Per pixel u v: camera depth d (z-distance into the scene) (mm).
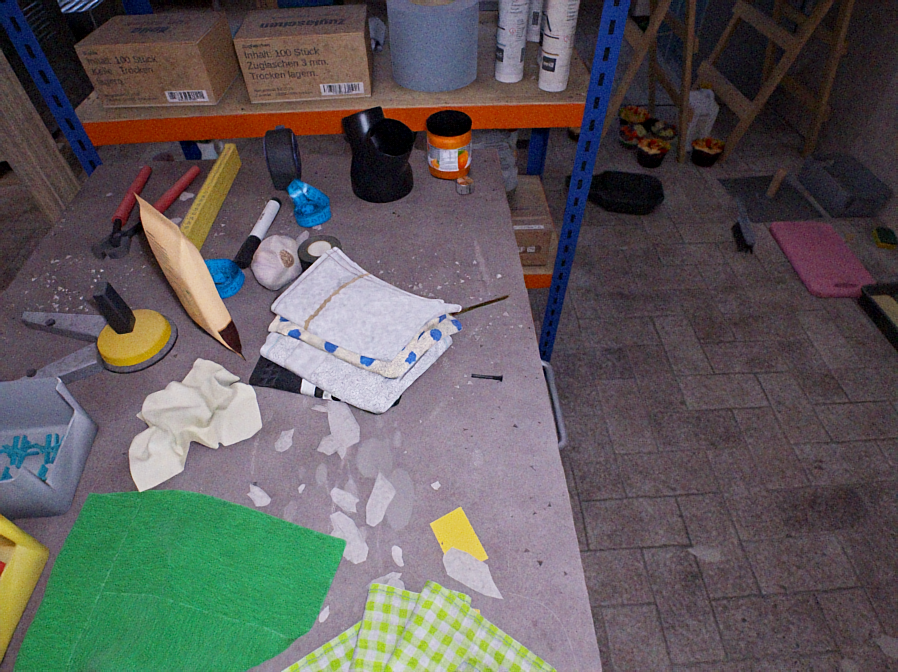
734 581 1131
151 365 536
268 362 522
